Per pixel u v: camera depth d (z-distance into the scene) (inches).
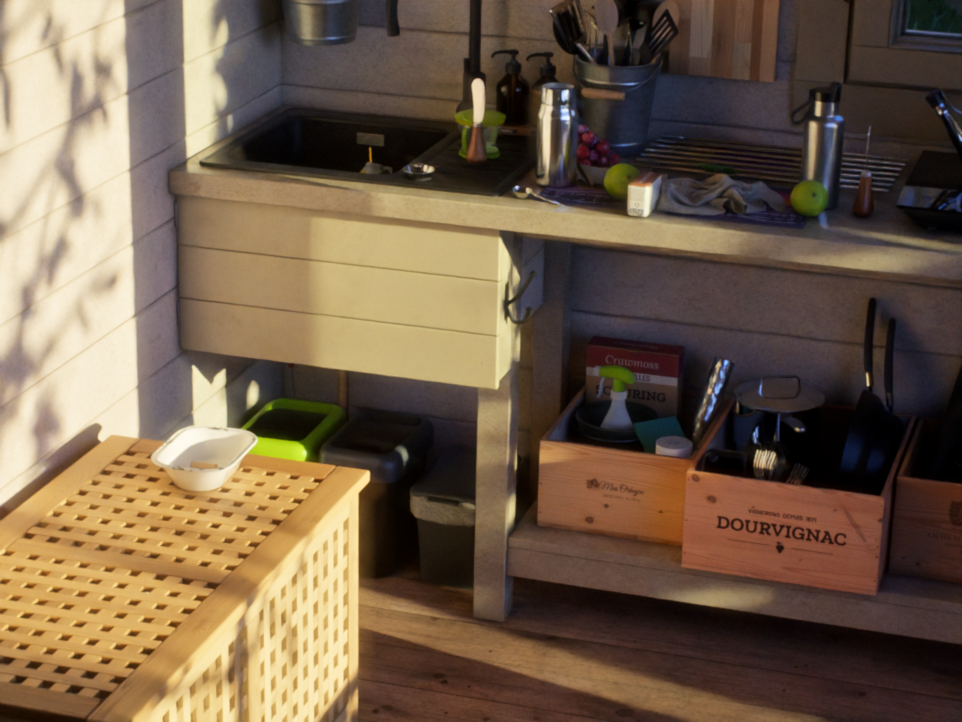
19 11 148.05
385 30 188.20
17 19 147.93
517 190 168.03
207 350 178.13
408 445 187.42
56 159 155.55
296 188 169.94
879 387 185.79
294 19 182.56
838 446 187.37
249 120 186.91
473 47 182.78
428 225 169.06
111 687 129.72
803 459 182.47
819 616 174.53
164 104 170.94
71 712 126.88
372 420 193.72
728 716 168.91
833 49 177.02
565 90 167.81
